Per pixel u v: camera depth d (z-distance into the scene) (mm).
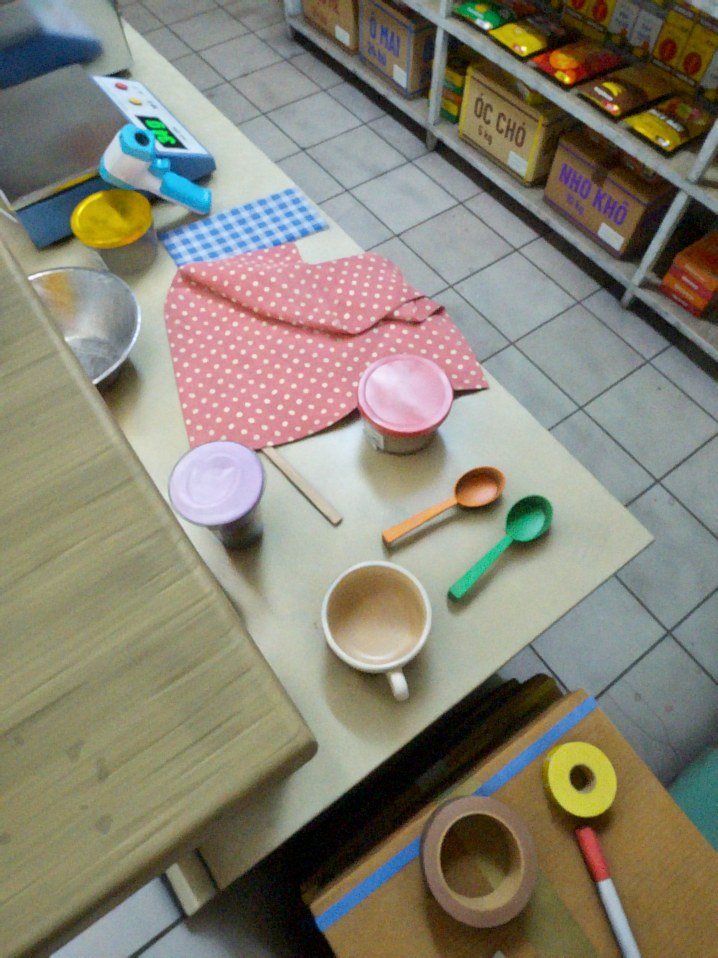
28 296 102
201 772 68
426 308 832
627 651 1404
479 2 1835
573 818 585
